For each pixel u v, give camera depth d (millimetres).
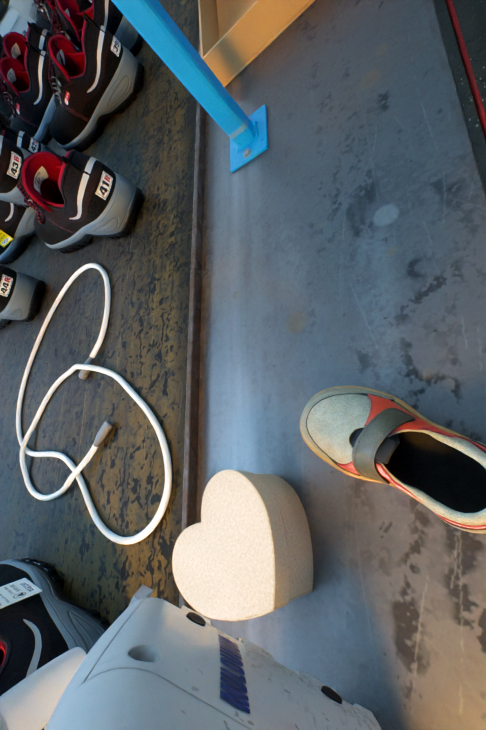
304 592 265
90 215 552
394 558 247
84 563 454
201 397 398
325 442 267
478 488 221
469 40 1132
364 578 255
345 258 329
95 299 610
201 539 281
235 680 74
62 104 742
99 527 440
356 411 256
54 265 765
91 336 587
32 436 631
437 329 266
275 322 361
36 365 694
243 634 300
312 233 359
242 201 437
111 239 629
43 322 725
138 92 715
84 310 625
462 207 276
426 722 216
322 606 268
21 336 782
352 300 314
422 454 244
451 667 215
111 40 651
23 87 960
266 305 373
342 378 302
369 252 315
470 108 1076
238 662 83
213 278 435
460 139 290
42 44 906
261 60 485
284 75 447
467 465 227
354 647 248
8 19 1346
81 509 486
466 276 262
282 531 256
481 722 202
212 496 285
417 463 244
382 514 258
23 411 680
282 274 370
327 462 281
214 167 491
